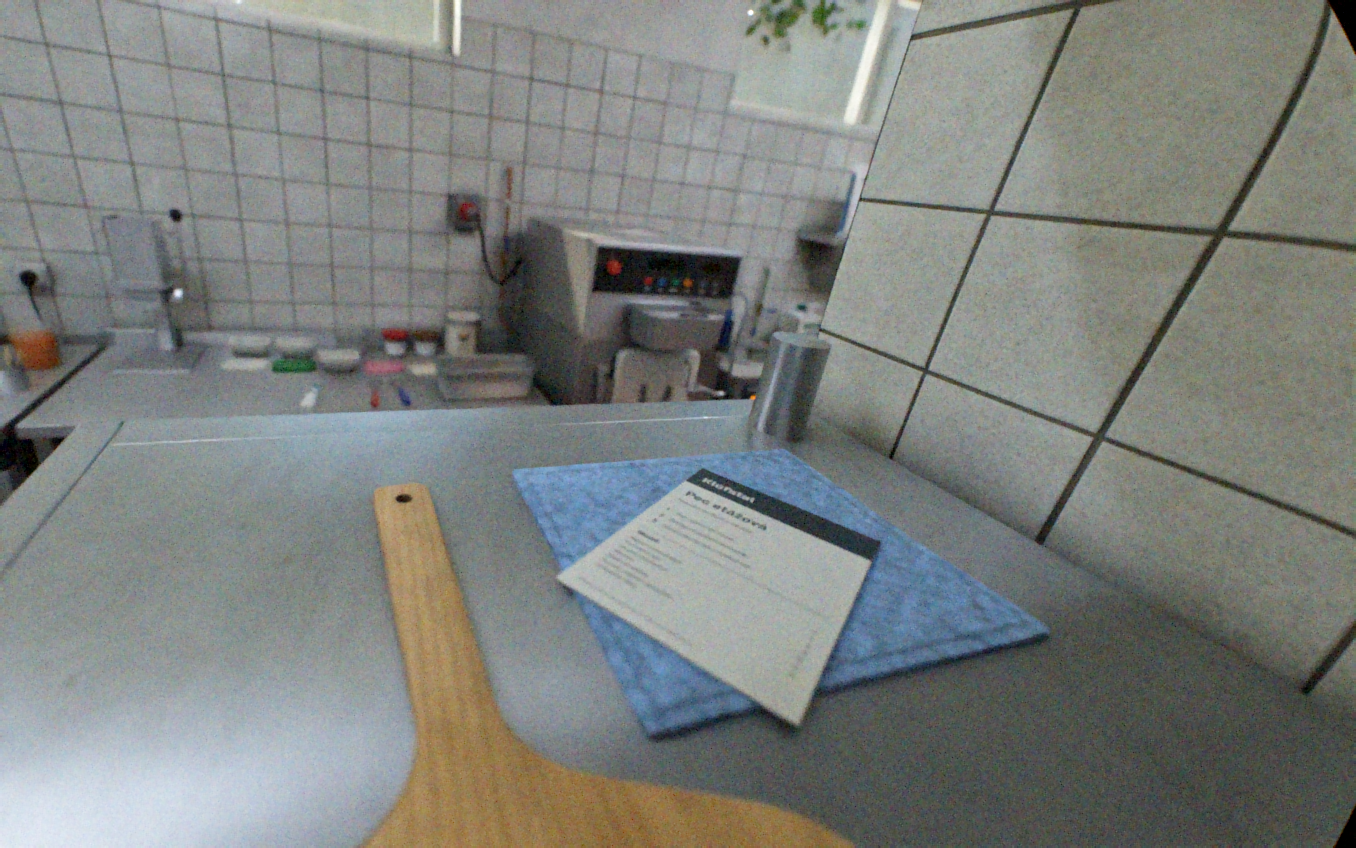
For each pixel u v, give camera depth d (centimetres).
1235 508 37.4
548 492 43.5
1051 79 45.7
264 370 198.5
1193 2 38.2
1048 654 34.0
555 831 20.5
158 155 188.2
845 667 30.5
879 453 58.9
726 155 255.8
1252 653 37.1
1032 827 24.2
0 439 144.3
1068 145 44.8
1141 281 41.1
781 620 33.1
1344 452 33.2
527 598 33.2
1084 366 44.3
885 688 30.0
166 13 174.7
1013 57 48.1
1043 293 46.6
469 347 230.6
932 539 44.4
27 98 172.8
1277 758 29.1
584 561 36.0
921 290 56.3
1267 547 36.2
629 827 20.9
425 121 209.9
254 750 23.2
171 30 176.6
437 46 215.4
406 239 225.3
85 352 195.5
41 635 27.1
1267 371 35.9
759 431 60.6
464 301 244.0
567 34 214.1
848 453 58.0
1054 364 46.1
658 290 184.0
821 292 308.3
